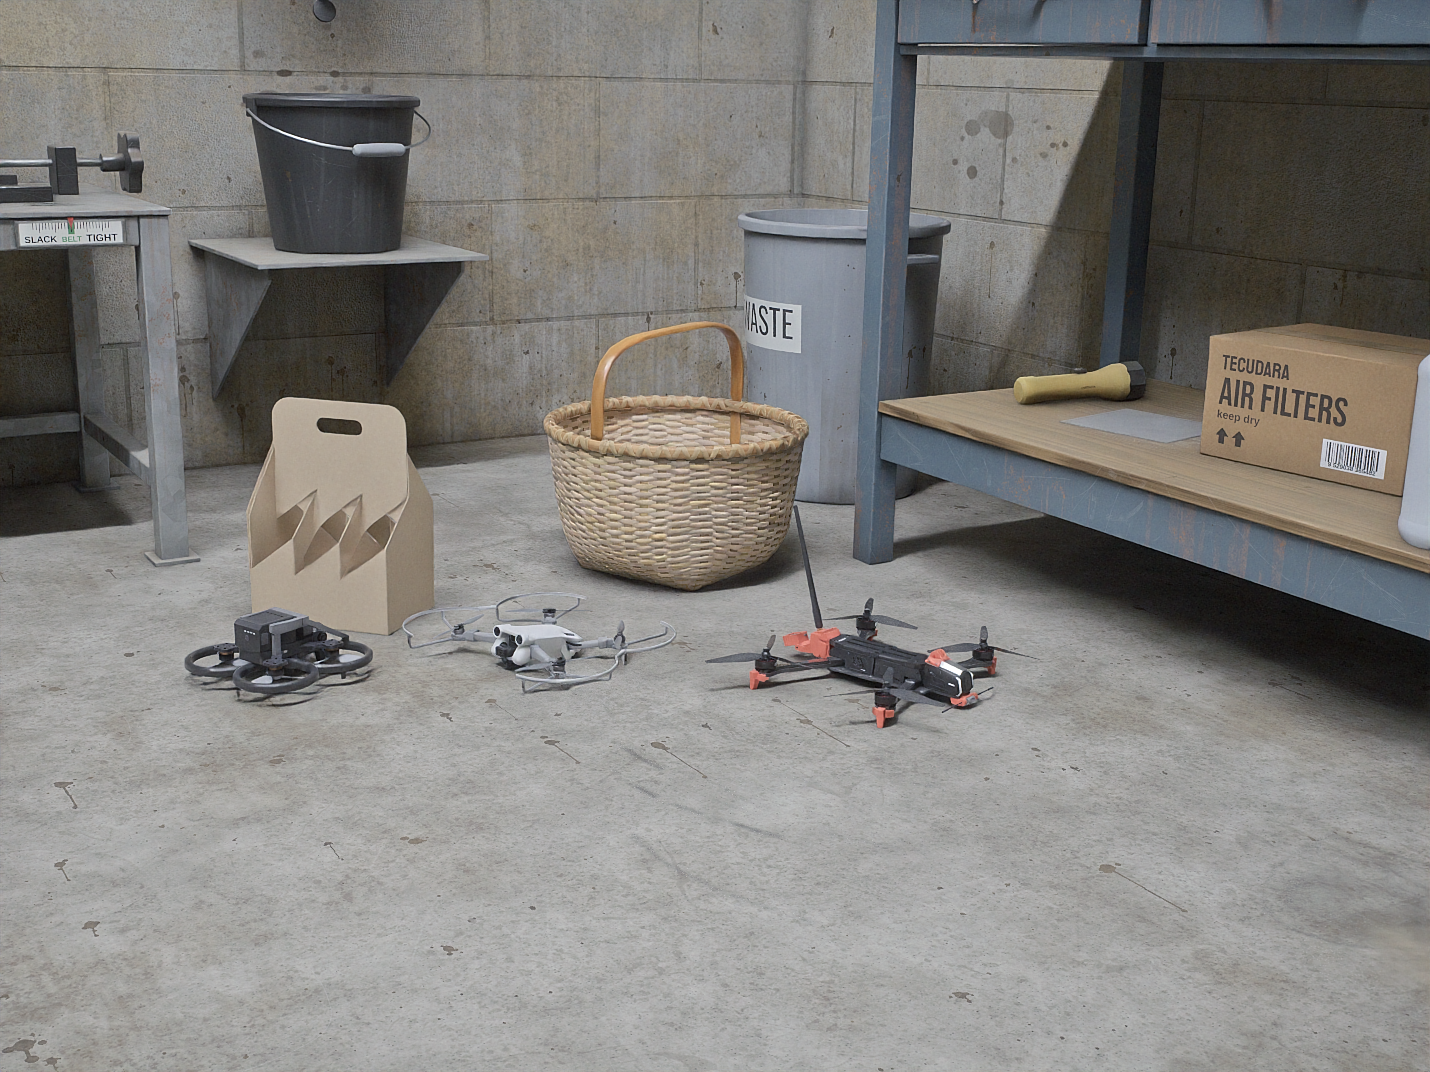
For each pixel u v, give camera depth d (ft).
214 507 9.133
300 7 9.664
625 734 6.168
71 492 9.376
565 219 10.823
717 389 11.713
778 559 8.409
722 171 11.334
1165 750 6.136
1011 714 6.446
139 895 4.907
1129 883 5.119
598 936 4.736
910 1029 4.312
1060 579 8.184
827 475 9.432
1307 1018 4.405
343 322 10.225
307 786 5.667
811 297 9.157
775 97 11.412
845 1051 4.209
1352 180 7.923
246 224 9.791
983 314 10.242
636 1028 4.288
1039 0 6.872
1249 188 8.436
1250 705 6.596
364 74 9.942
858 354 9.222
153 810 5.460
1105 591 8.010
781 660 6.612
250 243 9.504
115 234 7.627
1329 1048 4.271
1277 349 6.781
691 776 5.817
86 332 9.220
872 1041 4.255
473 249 10.547
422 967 4.553
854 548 8.430
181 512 8.089
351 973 4.515
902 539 8.819
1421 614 5.736
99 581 7.810
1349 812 5.651
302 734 6.101
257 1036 4.215
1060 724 6.358
